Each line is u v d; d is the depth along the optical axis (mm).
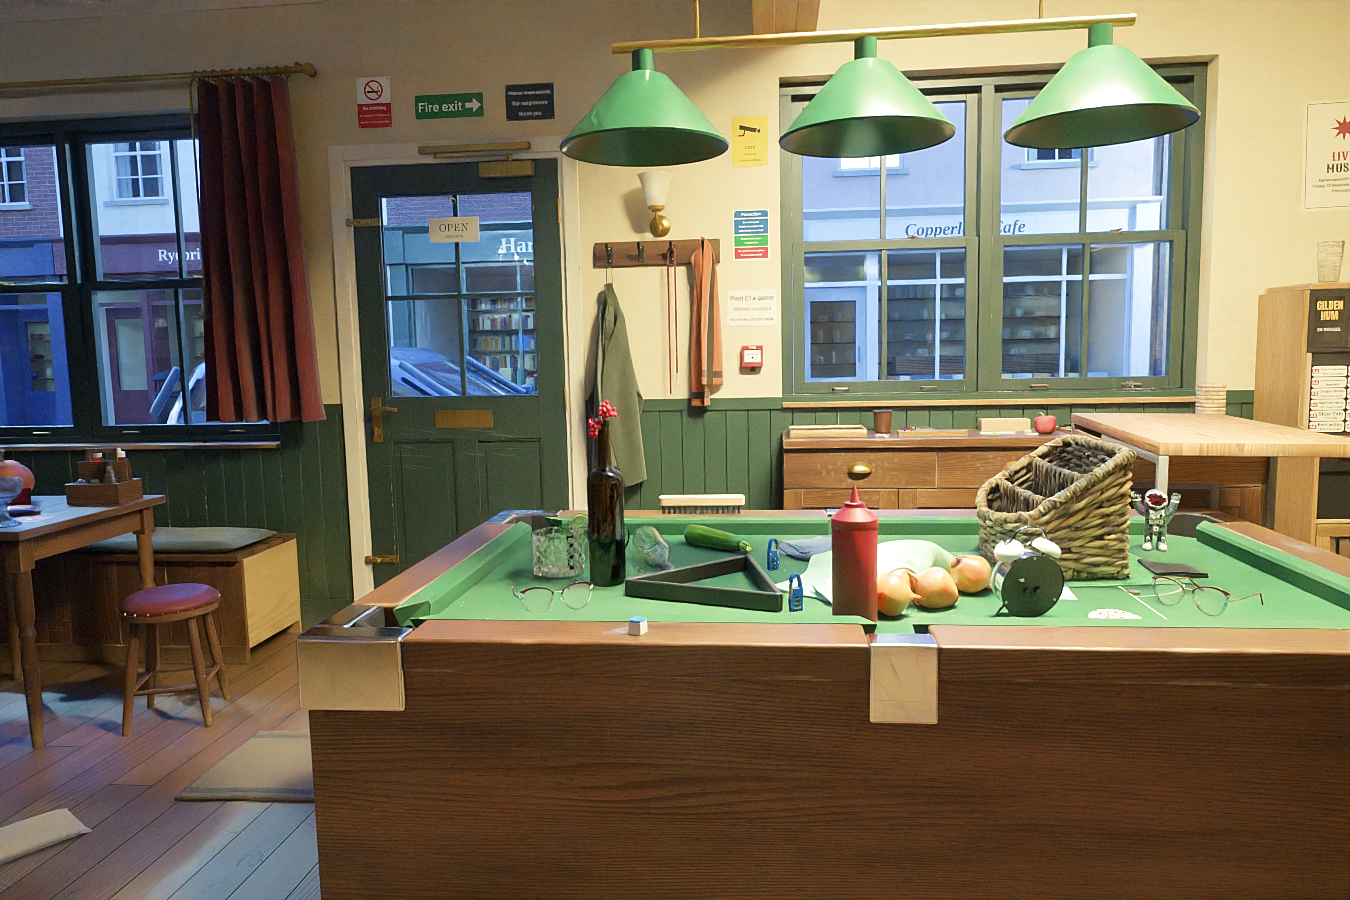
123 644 3725
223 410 3772
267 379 3783
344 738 1419
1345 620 1500
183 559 3635
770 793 1357
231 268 3716
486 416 3906
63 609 3736
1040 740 1307
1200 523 2115
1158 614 1554
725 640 1343
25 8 3900
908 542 1753
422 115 3795
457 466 3948
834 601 1533
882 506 3433
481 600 1731
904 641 1317
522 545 2192
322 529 4040
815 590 1725
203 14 3849
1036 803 1317
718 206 3713
